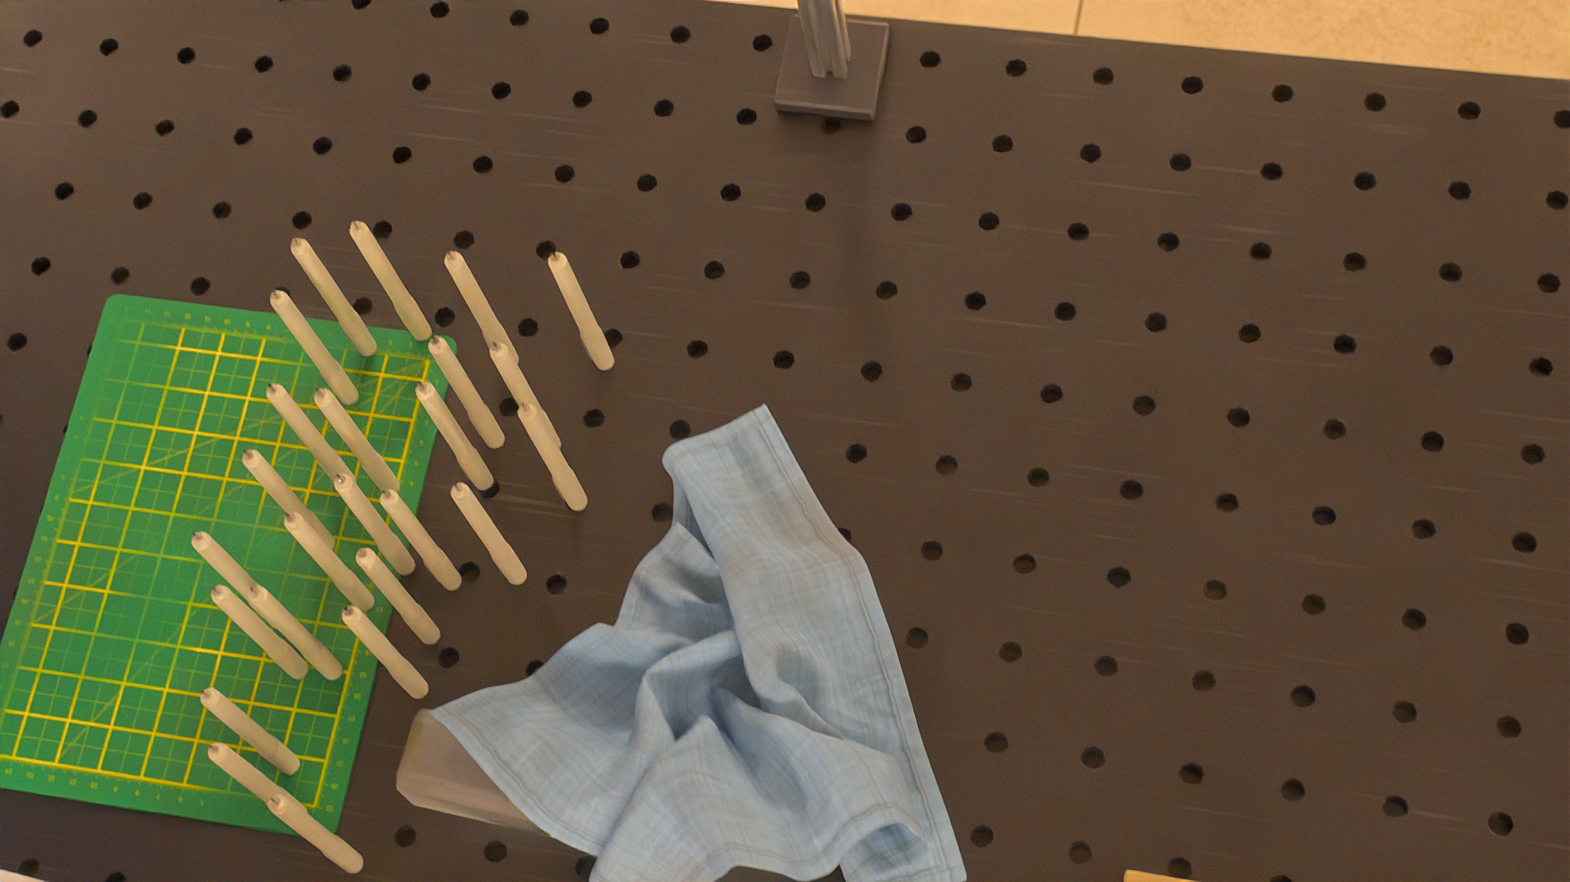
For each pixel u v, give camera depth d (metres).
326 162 1.568
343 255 1.542
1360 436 1.408
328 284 1.424
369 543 1.467
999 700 1.382
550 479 1.468
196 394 1.519
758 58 1.551
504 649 1.434
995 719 1.379
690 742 1.334
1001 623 1.398
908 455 1.442
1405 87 1.481
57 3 1.639
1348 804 1.336
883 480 1.439
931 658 1.396
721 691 1.393
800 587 1.401
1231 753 1.354
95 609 1.477
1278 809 1.340
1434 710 1.347
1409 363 1.420
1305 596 1.381
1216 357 1.437
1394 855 1.323
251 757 1.430
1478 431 1.400
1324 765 1.345
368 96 1.581
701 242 1.510
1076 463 1.426
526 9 1.587
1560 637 1.352
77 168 1.591
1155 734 1.364
